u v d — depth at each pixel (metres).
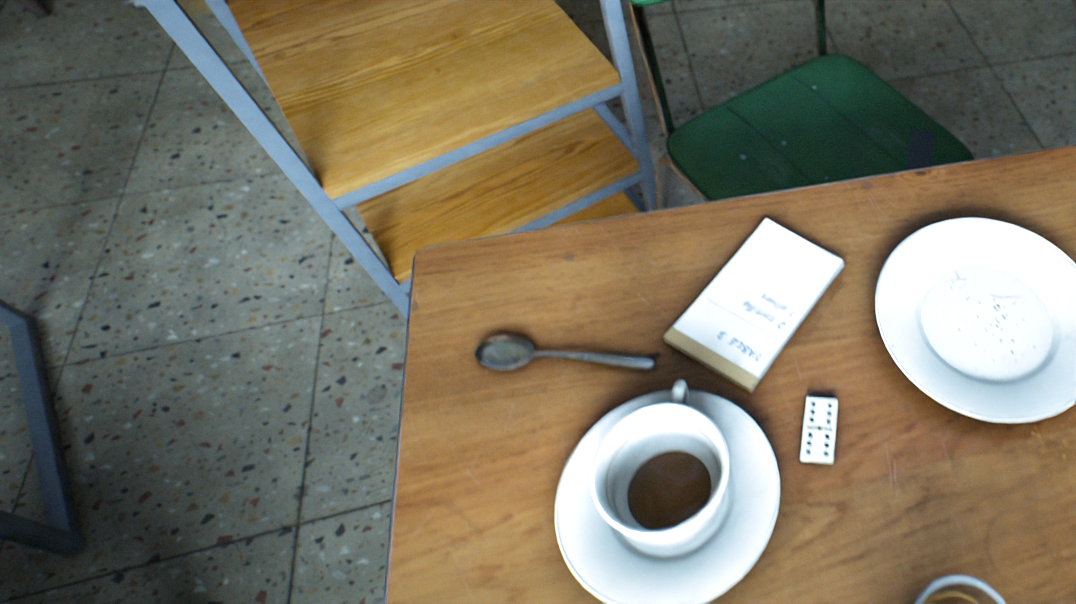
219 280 1.355
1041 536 0.485
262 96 1.647
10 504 1.095
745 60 1.878
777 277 0.583
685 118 1.729
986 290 0.599
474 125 1.023
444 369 0.518
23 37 1.690
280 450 1.179
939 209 0.654
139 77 1.647
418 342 0.529
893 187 0.666
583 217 1.444
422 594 0.431
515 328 0.543
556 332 0.544
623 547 0.450
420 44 1.114
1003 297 0.596
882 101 1.170
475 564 0.444
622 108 1.730
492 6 1.186
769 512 0.463
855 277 0.600
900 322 0.561
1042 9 2.143
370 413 1.229
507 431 0.495
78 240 1.379
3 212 1.401
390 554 0.443
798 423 0.518
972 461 0.513
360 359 1.286
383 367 1.281
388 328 1.328
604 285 0.573
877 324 0.575
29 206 1.415
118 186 1.462
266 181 1.504
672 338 0.541
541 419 0.503
